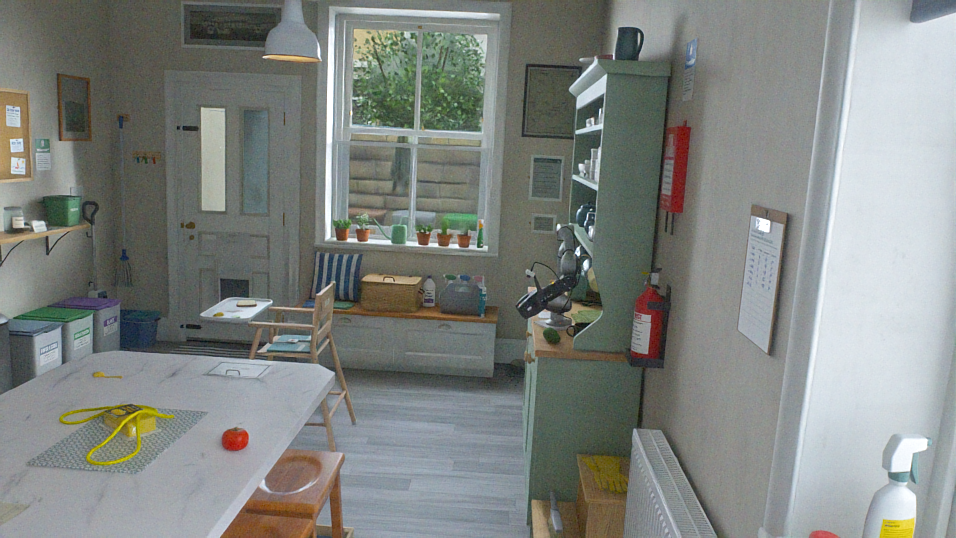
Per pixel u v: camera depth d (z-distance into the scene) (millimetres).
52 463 1605
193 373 2289
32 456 1647
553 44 5177
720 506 1858
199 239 5541
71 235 4995
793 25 1548
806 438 1374
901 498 1266
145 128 5411
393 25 5532
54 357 4239
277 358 5383
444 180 5552
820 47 1402
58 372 2223
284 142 5390
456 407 4576
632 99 2731
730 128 1967
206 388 2161
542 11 5142
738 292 1822
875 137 1274
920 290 1316
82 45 4979
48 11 4582
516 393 4897
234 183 5453
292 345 3803
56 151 4767
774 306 1541
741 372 1762
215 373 2297
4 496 1460
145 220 5531
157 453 1690
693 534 1769
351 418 4195
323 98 5302
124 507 1450
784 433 1429
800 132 1481
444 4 5148
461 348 5141
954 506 1327
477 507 3317
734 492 1757
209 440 1796
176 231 5521
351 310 5117
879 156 1279
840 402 1359
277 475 2192
